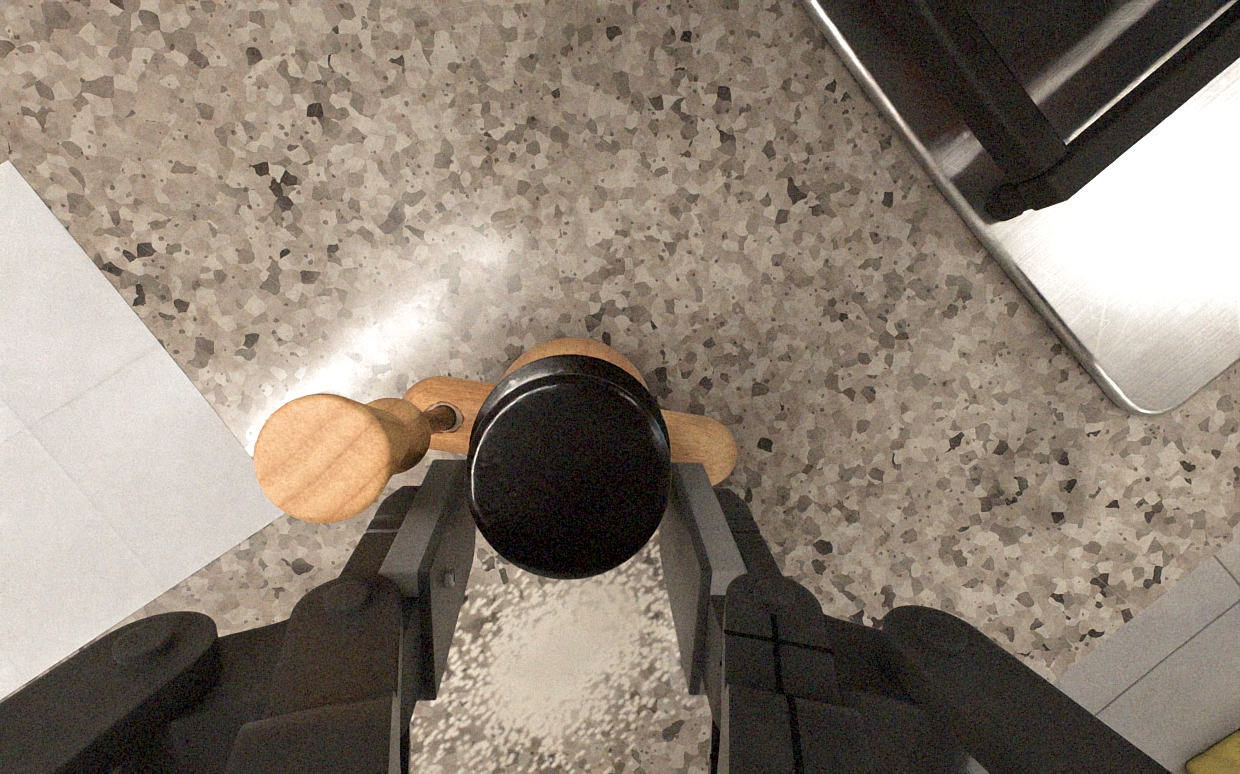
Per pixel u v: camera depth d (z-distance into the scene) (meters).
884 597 0.224
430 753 0.218
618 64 0.206
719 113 0.209
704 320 0.213
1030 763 0.063
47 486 0.204
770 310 0.215
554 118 0.206
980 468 0.223
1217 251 0.216
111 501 0.206
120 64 0.198
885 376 0.219
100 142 0.199
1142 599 0.229
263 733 0.056
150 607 0.209
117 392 0.204
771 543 0.220
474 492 0.093
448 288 0.207
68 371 0.202
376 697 0.060
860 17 0.204
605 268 0.210
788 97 0.210
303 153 0.202
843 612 0.223
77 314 0.201
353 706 0.059
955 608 0.226
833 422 0.219
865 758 0.056
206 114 0.200
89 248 0.201
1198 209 0.215
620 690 0.220
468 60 0.203
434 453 0.211
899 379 0.219
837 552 0.222
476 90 0.204
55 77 0.197
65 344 0.202
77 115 0.198
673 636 0.220
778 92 0.210
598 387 0.093
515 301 0.209
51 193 0.199
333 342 0.206
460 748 0.218
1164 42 0.210
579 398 0.093
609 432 0.093
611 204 0.209
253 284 0.204
